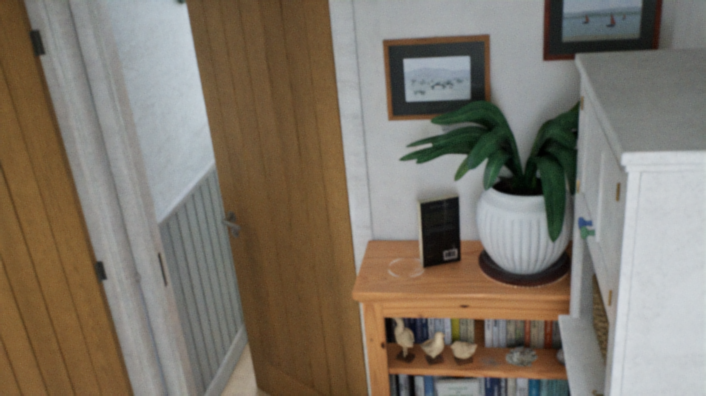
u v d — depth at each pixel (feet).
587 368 5.420
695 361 3.977
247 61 8.243
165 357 9.097
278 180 8.687
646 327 3.934
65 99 7.314
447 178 7.465
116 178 8.049
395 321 7.689
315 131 7.851
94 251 8.148
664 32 6.497
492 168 6.354
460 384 7.646
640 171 3.542
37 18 7.018
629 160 3.499
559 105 6.942
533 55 6.774
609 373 4.197
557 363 7.264
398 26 6.860
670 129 3.721
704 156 3.431
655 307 3.871
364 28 6.921
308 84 7.642
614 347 4.027
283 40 7.660
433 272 7.120
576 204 5.693
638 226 3.683
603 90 4.424
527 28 6.675
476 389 7.661
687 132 3.662
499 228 6.533
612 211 4.158
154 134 9.123
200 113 10.592
